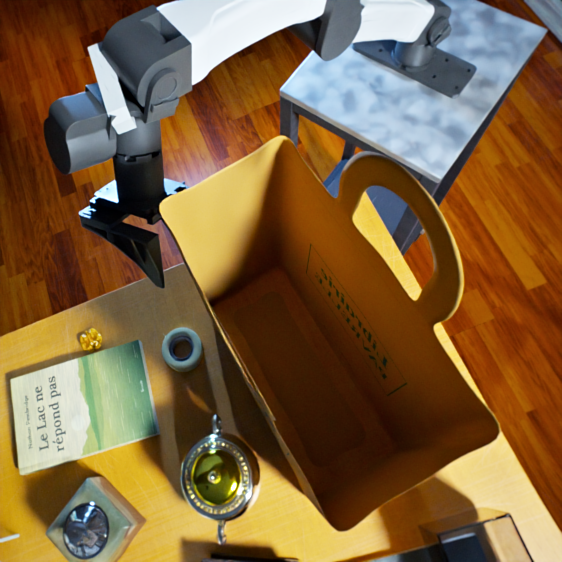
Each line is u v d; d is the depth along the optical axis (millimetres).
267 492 636
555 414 1419
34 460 675
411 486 336
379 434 641
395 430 603
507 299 1552
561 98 1775
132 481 665
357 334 556
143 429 668
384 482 421
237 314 725
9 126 2112
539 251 1591
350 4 575
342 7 569
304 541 610
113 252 1819
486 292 1570
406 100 871
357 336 560
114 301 763
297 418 662
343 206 406
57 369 716
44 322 768
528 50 871
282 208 571
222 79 2035
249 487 559
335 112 884
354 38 634
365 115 872
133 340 735
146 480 663
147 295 758
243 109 1965
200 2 511
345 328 589
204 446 578
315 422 657
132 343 712
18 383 717
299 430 657
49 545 652
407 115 860
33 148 2050
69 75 2167
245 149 1895
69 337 753
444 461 352
